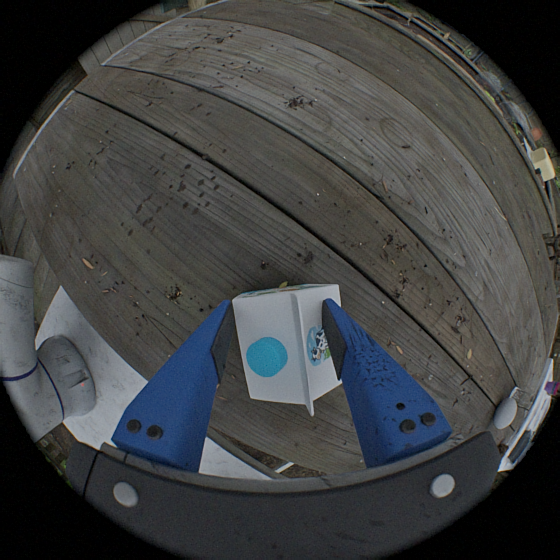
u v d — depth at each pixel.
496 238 0.256
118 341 0.183
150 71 0.191
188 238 0.197
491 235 0.253
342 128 0.221
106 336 0.181
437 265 0.231
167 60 0.194
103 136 0.182
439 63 0.612
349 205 0.218
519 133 0.761
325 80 0.223
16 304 0.131
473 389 0.242
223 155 0.203
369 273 0.219
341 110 0.223
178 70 0.197
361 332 0.083
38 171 0.160
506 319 0.257
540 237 0.307
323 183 0.215
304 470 0.993
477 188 0.253
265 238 0.206
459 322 0.235
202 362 0.067
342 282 0.214
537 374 0.309
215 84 0.204
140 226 0.191
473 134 0.266
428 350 0.227
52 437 0.695
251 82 0.210
